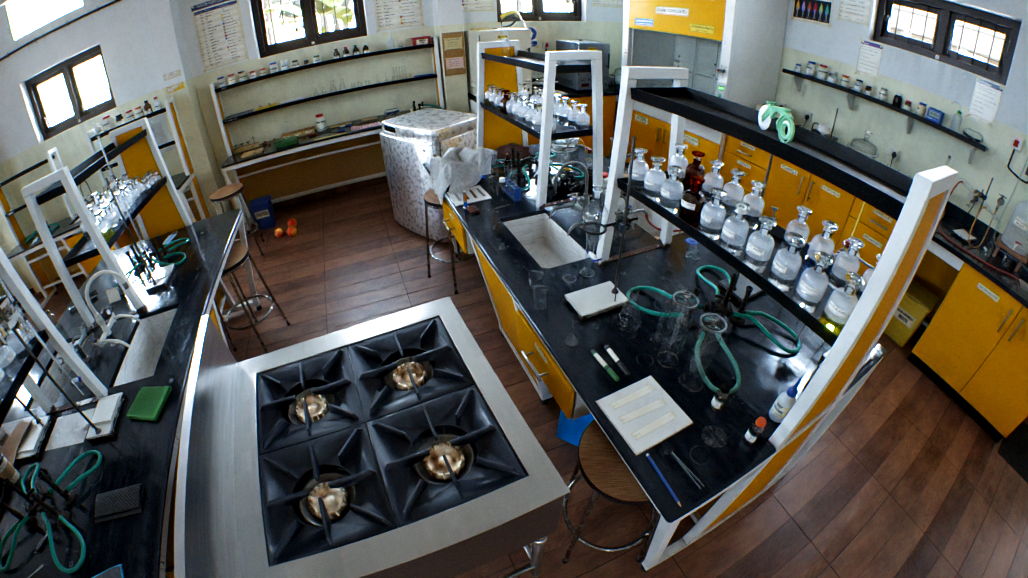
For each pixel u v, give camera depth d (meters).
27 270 2.801
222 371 1.024
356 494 0.862
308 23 3.357
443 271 3.076
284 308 2.777
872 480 1.439
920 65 1.758
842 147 0.827
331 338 1.267
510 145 2.727
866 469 1.497
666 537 0.944
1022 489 1.031
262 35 3.240
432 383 1.141
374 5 3.438
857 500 1.381
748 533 1.394
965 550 0.960
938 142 1.832
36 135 2.408
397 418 1.023
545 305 1.456
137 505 0.763
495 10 3.910
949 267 1.950
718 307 1.300
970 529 1.026
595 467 1.094
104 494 0.758
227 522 0.705
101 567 0.597
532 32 4.198
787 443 0.953
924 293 1.984
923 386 1.817
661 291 1.434
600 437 1.176
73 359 0.935
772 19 2.638
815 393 0.795
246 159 3.295
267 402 1.056
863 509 1.335
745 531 1.404
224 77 3.214
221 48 3.042
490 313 2.671
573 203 1.806
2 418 0.561
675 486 0.878
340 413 1.035
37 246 2.410
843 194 2.265
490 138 2.772
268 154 3.361
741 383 1.113
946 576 0.914
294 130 3.836
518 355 2.247
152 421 1.016
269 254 3.420
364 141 4.007
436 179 2.404
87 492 0.761
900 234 0.554
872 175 0.755
